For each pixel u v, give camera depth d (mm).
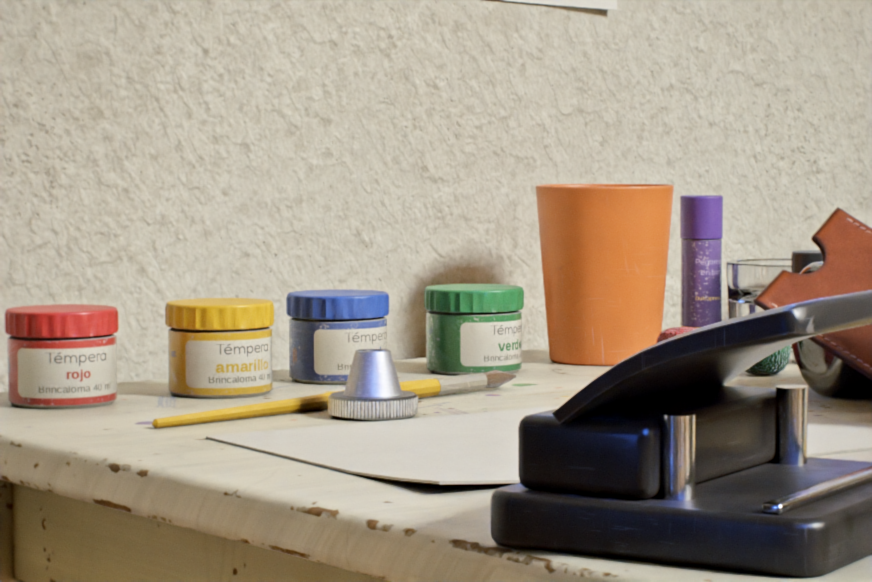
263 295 1148
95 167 1084
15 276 1061
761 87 1361
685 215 1239
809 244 1394
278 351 1155
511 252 1247
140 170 1100
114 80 1088
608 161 1288
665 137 1315
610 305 1140
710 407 662
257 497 747
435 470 779
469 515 698
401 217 1199
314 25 1158
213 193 1126
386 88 1189
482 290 1097
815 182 1395
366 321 1067
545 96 1256
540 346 1264
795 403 693
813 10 1386
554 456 639
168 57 1106
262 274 1147
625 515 621
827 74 1396
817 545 596
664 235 1152
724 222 1348
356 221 1181
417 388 1001
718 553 606
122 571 903
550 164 1261
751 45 1354
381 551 689
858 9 1411
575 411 632
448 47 1213
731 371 702
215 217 1128
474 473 773
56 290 1075
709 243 1236
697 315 1239
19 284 1063
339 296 1060
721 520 606
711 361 656
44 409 974
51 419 940
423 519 691
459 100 1219
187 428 909
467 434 879
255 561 824
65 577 942
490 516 650
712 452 657
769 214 1371
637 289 1142
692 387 691
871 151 1425
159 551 879
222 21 1124
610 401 640
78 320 971
